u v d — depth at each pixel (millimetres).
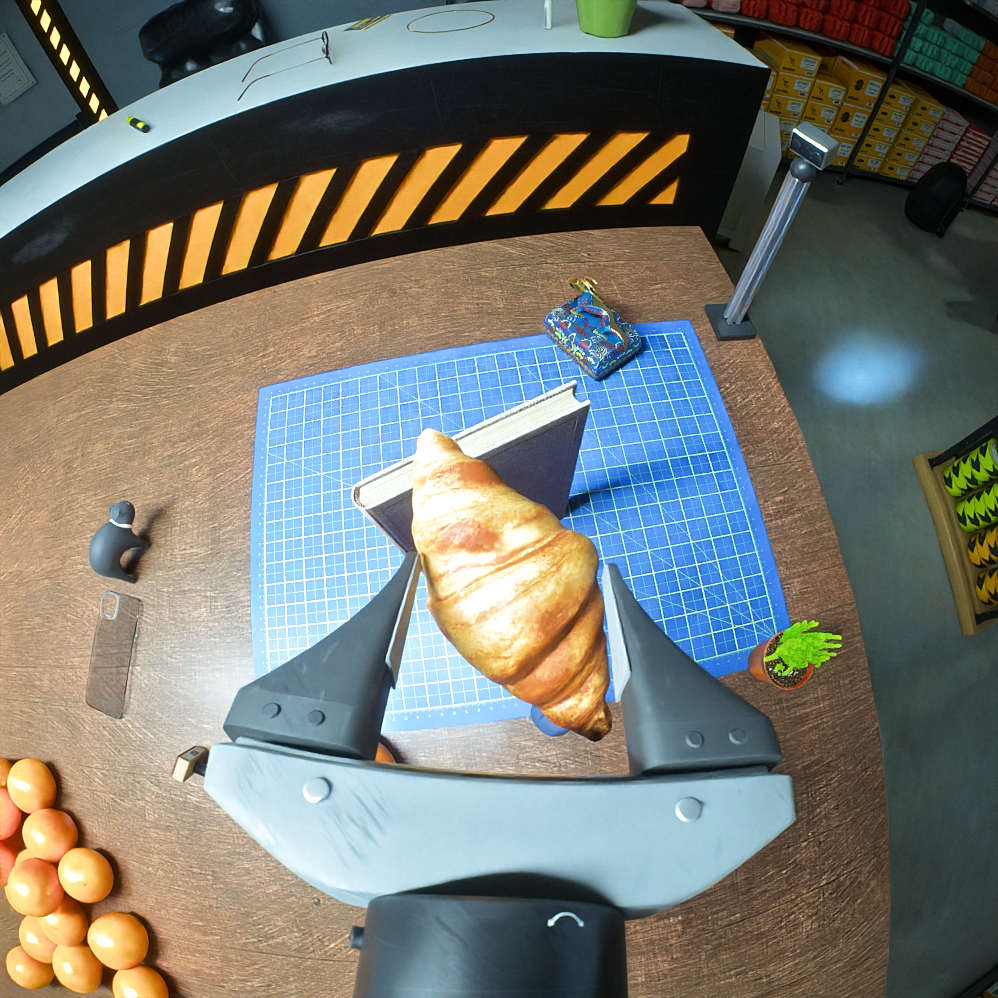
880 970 304
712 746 105
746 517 515
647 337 602
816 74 1371
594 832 84
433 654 486
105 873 367
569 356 586
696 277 640
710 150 619
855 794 399
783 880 376
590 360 553
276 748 105
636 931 374
